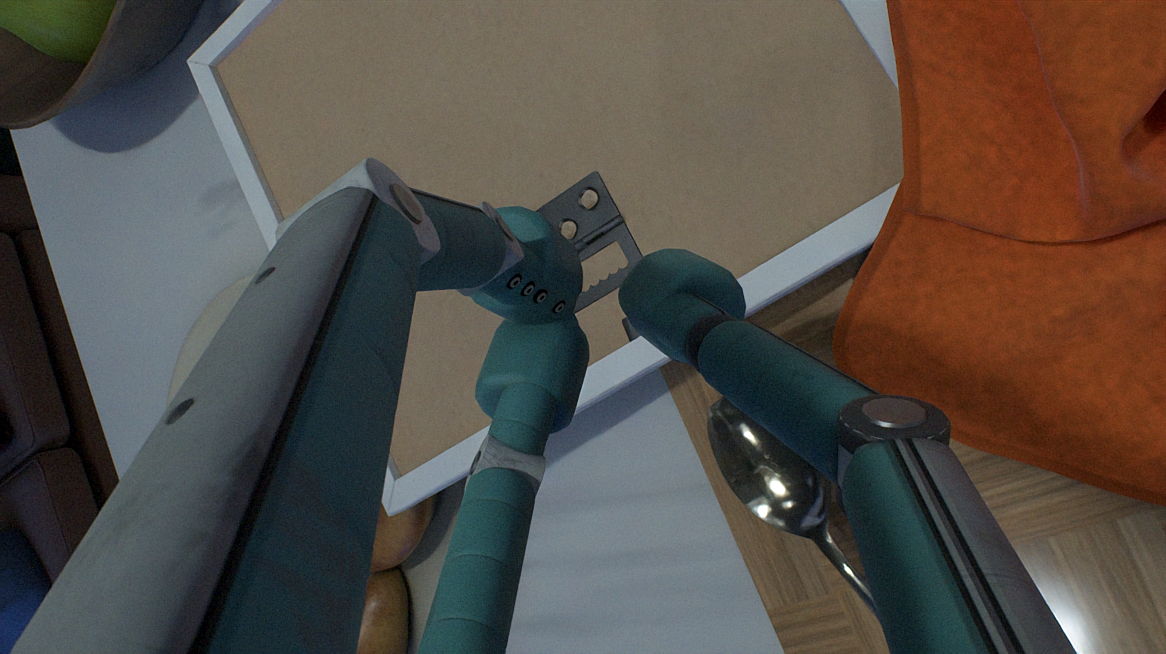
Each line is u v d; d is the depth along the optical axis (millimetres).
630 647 353
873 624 294
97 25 442
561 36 313
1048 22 222
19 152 604
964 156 243
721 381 138
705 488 327
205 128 478
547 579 373
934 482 87
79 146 556
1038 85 246
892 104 263
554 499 367
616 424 346
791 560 309
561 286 167
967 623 67
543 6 316
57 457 1704
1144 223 229
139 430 547
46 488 1671
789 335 301
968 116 243
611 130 305
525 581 380
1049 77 228
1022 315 251
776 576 313
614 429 347
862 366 286
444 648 121
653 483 339
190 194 491
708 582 330
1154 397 241
